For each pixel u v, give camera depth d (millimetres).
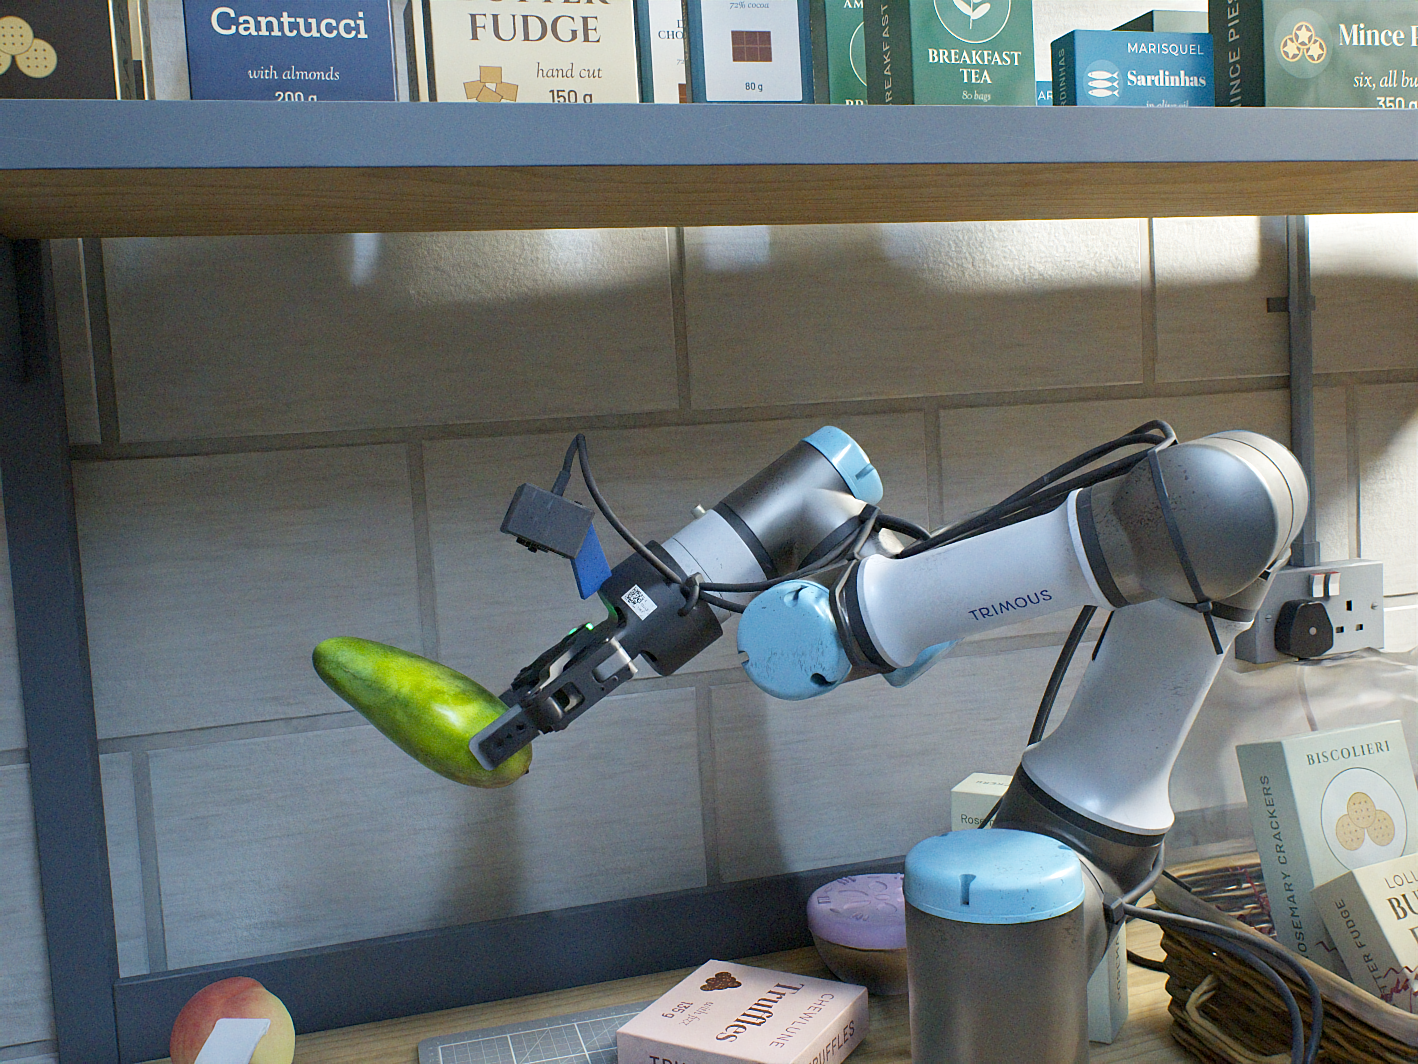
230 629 1044
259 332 1037
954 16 847
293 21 743
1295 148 862
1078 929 665
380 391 1064
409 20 902
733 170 834
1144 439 766
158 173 741
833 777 1191
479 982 1063
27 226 887
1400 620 1350
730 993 961
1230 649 1297
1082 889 675
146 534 1023
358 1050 992
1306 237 1267
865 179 896
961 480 1208
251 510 1043
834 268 1163
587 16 794
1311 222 1294
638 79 956
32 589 957
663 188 885
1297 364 1277
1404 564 1348
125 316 1010
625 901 1098
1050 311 1222
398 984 1045
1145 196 1050
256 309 1035
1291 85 923
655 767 1145
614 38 800
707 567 823
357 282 1054
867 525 818
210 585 1038
